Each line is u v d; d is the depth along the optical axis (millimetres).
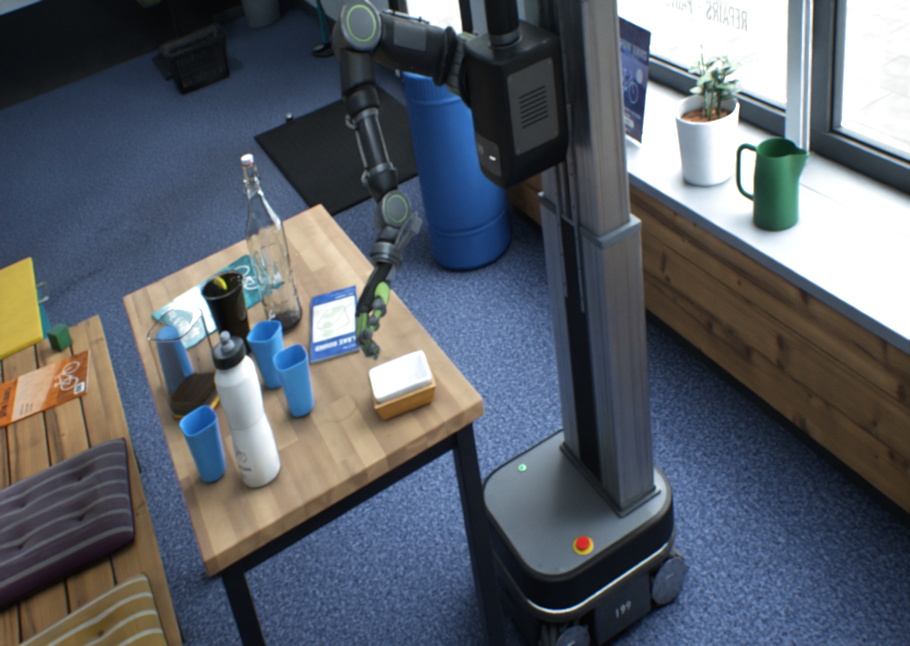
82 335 2870
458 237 3576
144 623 1832
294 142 5020
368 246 3967
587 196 1877
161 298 2275
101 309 4028
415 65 1863
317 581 2559
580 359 2123
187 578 2671
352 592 2503
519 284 3497
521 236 3766
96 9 6744
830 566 2253
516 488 2293
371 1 5541
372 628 2395
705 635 2178
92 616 1868
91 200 4999
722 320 2696
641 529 2114
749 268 2510
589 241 1916
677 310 2903
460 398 1736
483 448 2836
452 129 3383
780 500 2442
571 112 1838
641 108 2986
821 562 2267
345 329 1986
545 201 2050
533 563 2100
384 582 2506
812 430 2465
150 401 3405
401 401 1712
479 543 1863
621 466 2107
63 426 2509
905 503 2224
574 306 2072
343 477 1633
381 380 1774
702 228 2654
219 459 1684
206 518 1625
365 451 1675
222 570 1592
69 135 5902
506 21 1722
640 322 1993
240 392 1574
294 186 4576
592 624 2166
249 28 6938
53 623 1952
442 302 3511
